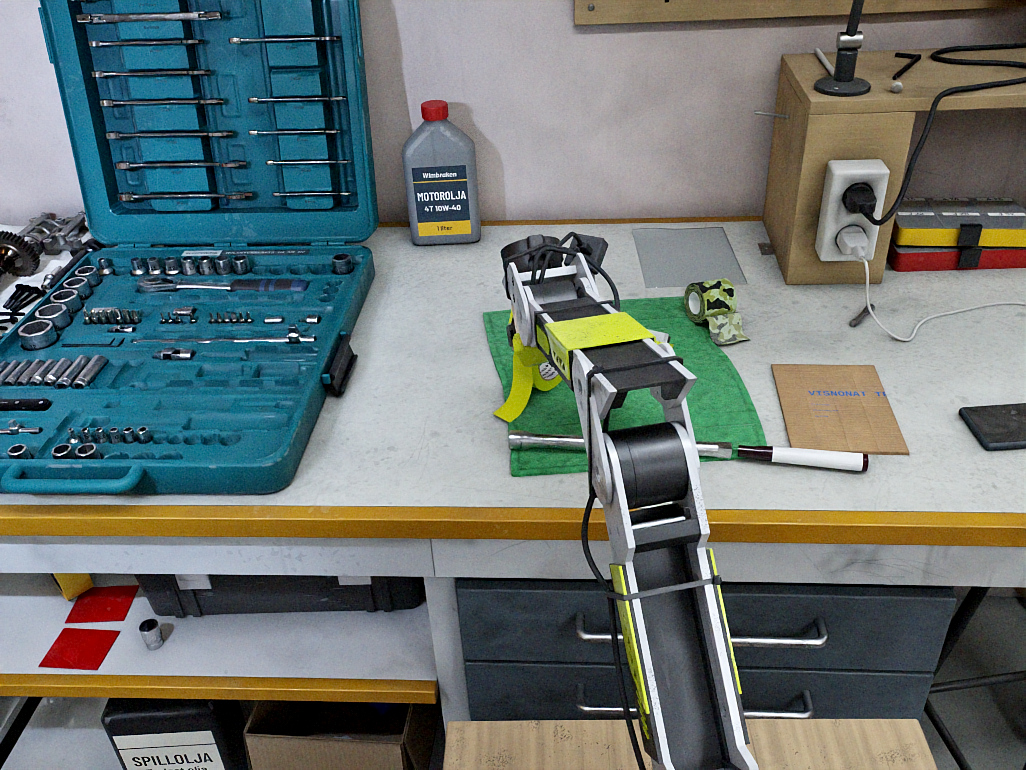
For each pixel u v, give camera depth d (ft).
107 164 4.824
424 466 3.512
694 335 4.172
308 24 4.459
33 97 5.105
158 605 4.418
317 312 4.321
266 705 5.040
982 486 3.280
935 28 4.612
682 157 5.051
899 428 3.548
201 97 4.704
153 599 4.391
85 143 4.731
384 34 4.792
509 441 3.505
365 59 4.868
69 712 5.824
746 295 4.472
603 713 3.825
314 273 4.729
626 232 5.110
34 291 4.790
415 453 3.580
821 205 4.271
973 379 3.813
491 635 3.799
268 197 4.883
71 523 3.383
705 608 2.155
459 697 4.143
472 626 3.776
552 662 3.890
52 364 4.022
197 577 4.266
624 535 2.089
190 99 4.632
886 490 3.284
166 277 4.621
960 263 4.526
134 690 4.156
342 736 5.403
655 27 4.688
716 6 4.563
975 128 4.871
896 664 3.735
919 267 4.574
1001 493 3.247
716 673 2.192
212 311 4.382
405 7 4.711
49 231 5.293
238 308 4.403
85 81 4.630
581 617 3.666
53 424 3.681
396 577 4.284
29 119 5.176
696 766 2.178
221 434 3.574
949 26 4.604
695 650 2.216
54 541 3.651
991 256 4.532
